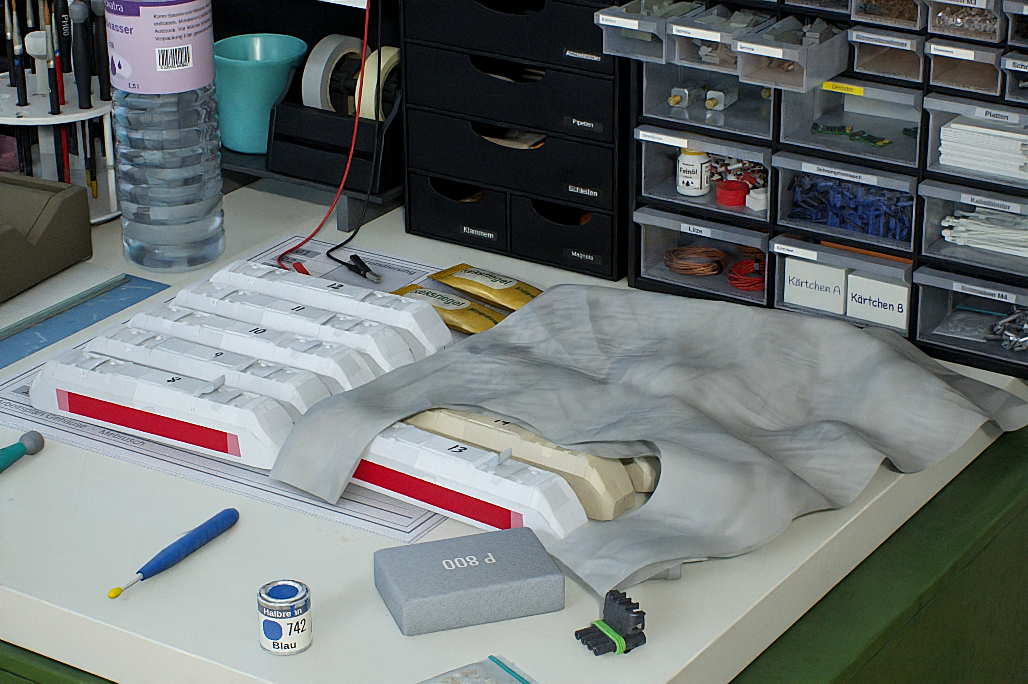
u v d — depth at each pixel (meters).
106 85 2.069
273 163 2.077
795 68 1.749
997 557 1.680
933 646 1.611
